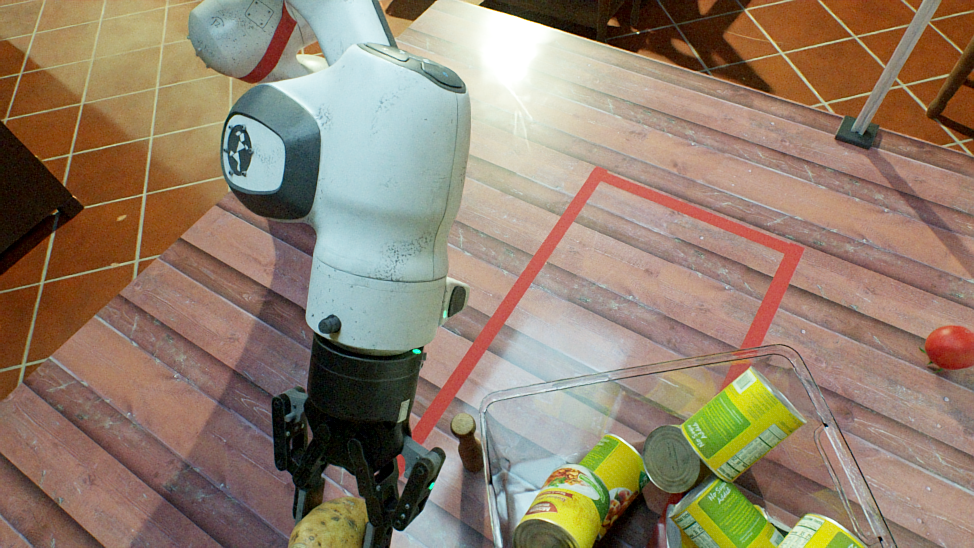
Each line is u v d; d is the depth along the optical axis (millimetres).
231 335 954
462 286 453
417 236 361
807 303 912
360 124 339
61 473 848
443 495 793
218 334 957
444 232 379
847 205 1008
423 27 1376
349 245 358
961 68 1931
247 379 909
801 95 2214
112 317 990
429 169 347
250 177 381
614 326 914
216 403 891
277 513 796
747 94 1175
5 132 1844
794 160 1072
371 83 335
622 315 923
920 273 926
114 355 949
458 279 982
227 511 802
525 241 1015
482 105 1213
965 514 735
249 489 816
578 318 926
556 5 2298
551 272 977
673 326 906
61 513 817
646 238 1001
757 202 1026
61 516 814
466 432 692
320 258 370
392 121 334
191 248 1060
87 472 846
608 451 737
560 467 690
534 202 1062
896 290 913
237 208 1105
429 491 424
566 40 1311
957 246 948
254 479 823
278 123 363
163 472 838
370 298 360
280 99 377
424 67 342
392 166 339
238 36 792
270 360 924
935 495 750
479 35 1343
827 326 888
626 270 968
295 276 1010
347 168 346
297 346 934
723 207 1025
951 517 735
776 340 882
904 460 776
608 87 1216
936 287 911
